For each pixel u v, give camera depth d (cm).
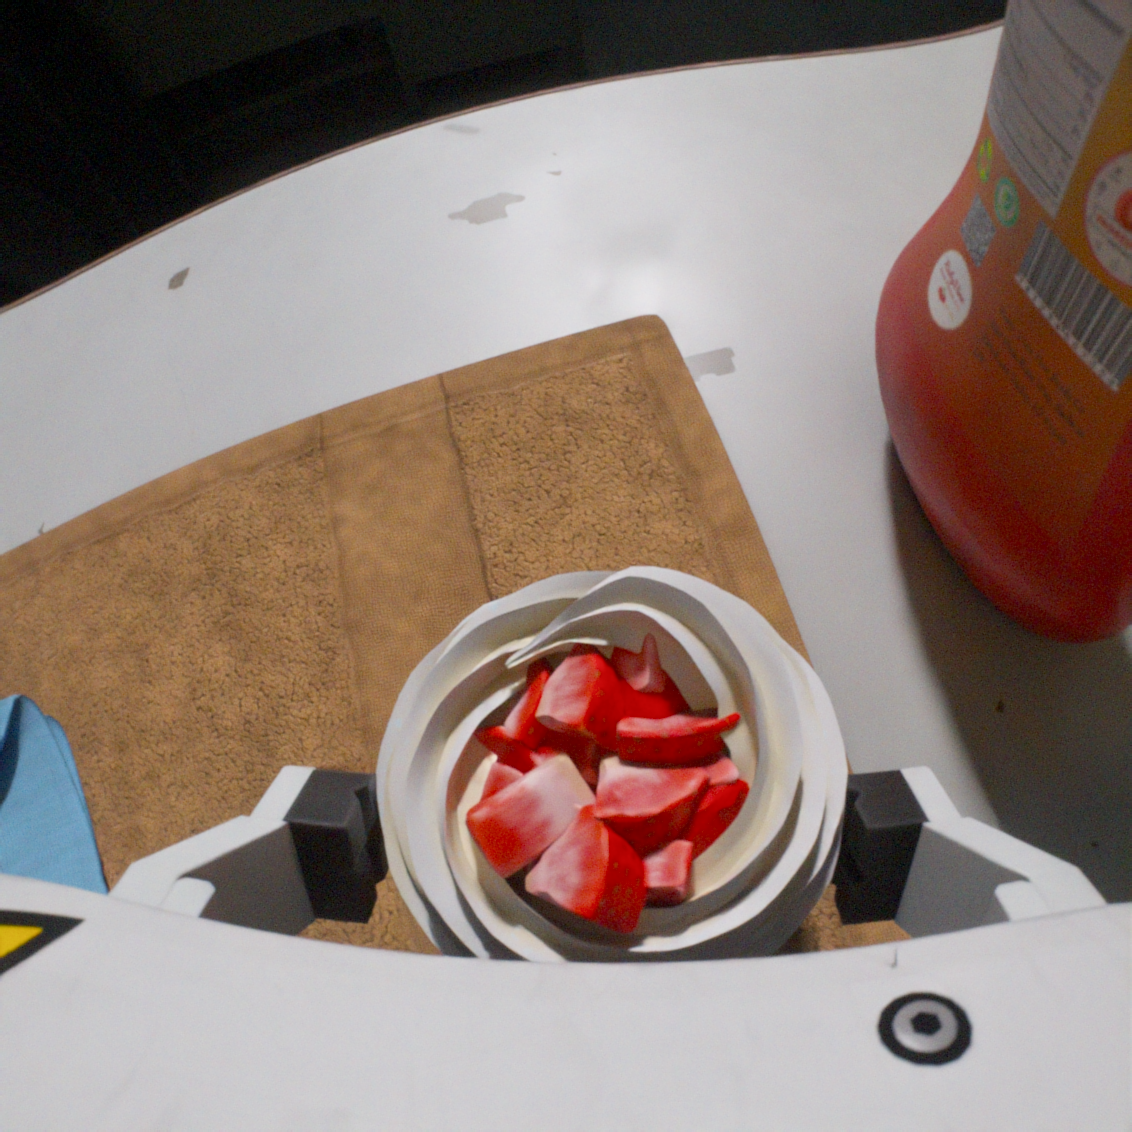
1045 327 9.2
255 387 19.3
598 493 16.5
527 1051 5.1
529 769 10.1
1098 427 9.1
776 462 16.6
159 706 15.6
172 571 17.0
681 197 20.6
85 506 18.5
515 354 18.3
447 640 11.5
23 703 14.8
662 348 18.0
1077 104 6.9
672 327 18.5
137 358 20.7
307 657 15.7
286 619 16.1
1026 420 10.4
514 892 9.2
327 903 10.0
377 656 15.6
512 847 9.0
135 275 22.7
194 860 8.3
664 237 19.9
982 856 8.2
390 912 13.5
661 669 9.8
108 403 20.1
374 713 15.1
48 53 94.8
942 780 13.5
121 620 16.6
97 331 21.7
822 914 12.6
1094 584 10.6
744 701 9.7
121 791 14.9
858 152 21.2
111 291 22.6
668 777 9.3
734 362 17.9
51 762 14.6
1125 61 6.2
